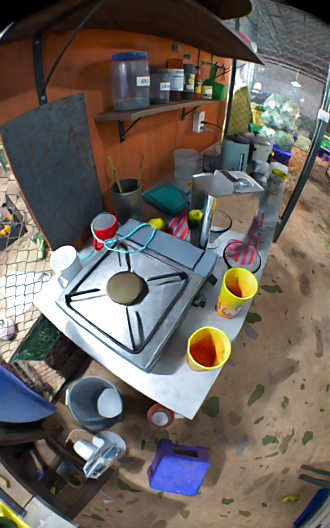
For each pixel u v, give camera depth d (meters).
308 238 1.813
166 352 0.461
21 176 0.344
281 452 0.779
